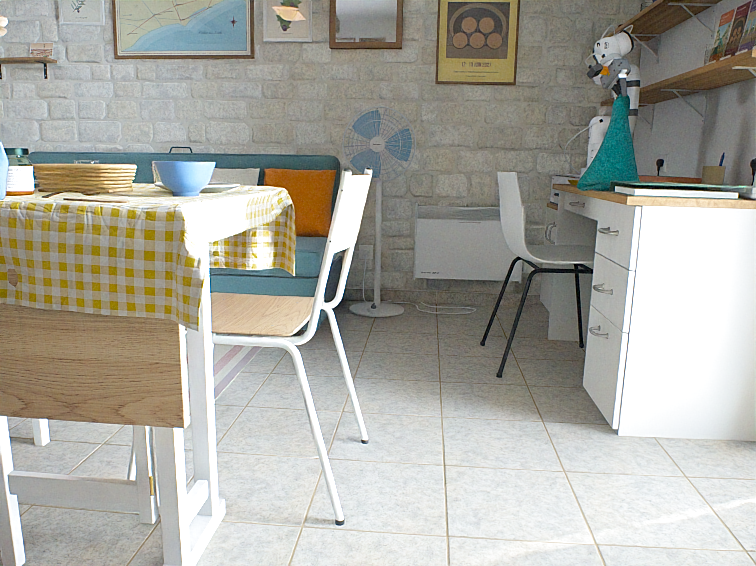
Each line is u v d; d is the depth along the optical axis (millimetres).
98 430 1863
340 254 3654
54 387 1059
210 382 1318
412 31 3365
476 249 3475
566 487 1592
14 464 1638
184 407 1048
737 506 1505
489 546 1339
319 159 3377
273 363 2524
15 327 1042
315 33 3405
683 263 1784
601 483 1614
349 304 3588
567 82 3353
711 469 1694
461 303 3632
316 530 1386
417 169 3514
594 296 2166
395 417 2016
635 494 1561
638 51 3290
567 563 1283
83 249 992
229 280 2844
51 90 3588
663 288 1803
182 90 3535
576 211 2554
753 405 1851
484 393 2243
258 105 3515
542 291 3496
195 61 3495
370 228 3598
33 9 3500
